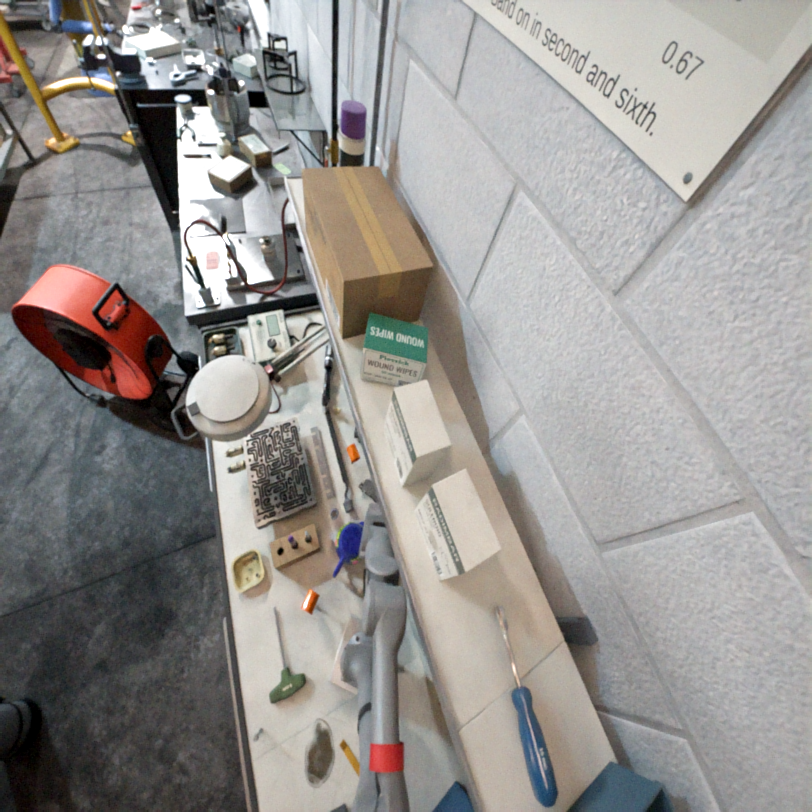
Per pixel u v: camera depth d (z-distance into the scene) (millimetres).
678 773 348
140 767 1185
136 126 1952
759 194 208
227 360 658
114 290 1328
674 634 330
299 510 876
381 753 362
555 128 345
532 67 354
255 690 720
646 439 323
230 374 641
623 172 291
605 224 318
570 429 416
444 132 534
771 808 258
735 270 230
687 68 225
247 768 651
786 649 237
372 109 783
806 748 229
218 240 1385
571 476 429
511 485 564
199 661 1391
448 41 474
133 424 1799
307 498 886
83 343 1404
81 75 3166
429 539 454
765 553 243
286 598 821
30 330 1433
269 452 930
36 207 2373
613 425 356
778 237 203
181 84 1968
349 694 756
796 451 215
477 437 640
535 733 367
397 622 464
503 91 400
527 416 494
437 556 437
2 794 1038
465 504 397
